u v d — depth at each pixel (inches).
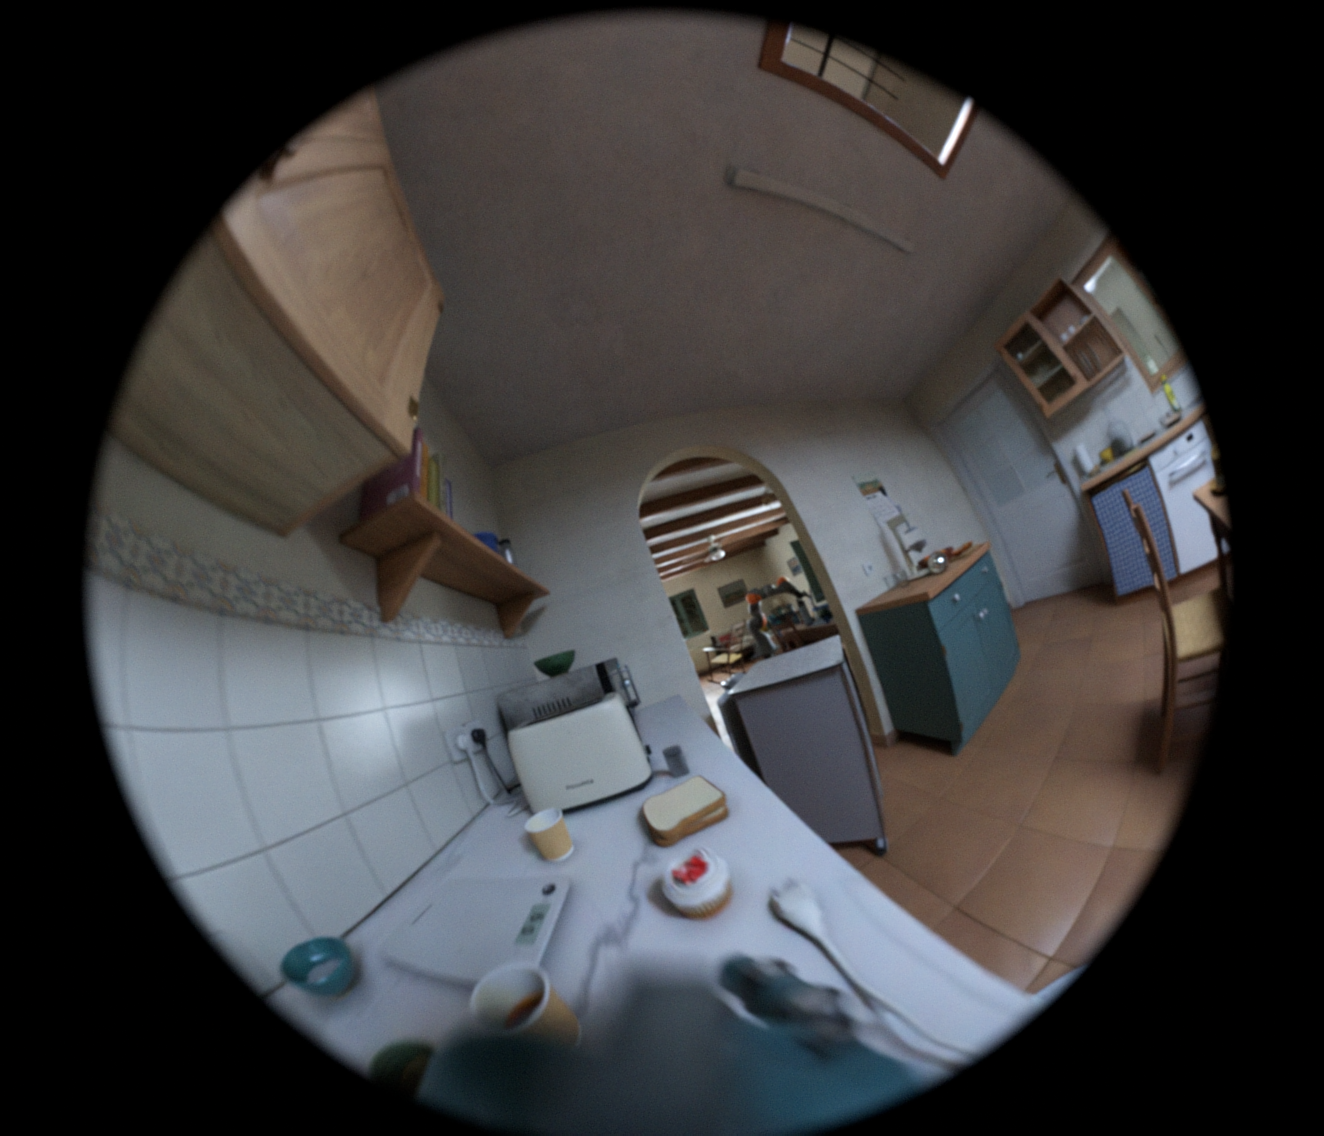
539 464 59.15
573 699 29.30
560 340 36.59
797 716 34.31
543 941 5.17
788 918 4.72
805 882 6.06
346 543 14.70
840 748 30.60
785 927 4.59
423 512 16.83
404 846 9.97
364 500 16.28
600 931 6.09
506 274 22.90
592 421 57.69
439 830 13.56
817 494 62.48
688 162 12.98
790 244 26.15
